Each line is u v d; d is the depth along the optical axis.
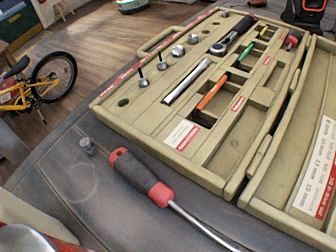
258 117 0.298
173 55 0.404
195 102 0.317
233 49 0.389
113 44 2.364
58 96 1.827
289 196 0.225
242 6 0.592
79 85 1.964
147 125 0.304
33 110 1.879
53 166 0.322
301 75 0.309
